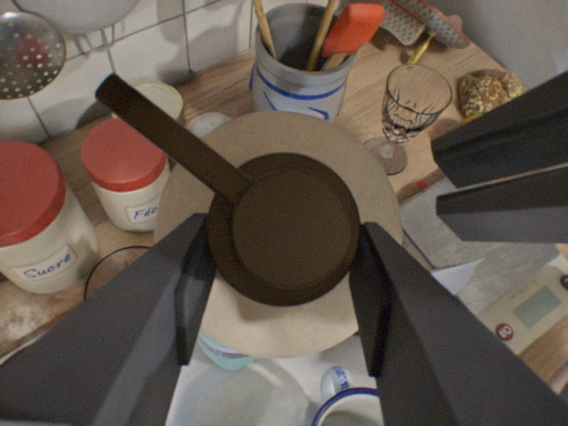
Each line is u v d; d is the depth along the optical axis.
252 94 0.603
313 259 0.071
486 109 0.695
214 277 0.107
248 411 0.470
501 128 0.092
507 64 0.837
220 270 0.091
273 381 0.486
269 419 0.468
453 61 0.775
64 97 0.595
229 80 0.712
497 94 0.696
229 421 0.465
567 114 0.086
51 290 0.525
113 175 0.476
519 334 0.525
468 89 0.724
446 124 0.707
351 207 0.092
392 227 0.122
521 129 0.091
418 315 0.065
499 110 0.093
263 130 0.120
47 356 0.053
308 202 0.071
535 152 0.095
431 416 0.053
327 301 0.113
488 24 0.828
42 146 0.626
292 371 0.493
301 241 0.071
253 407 0.472
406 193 0.640
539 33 0.761
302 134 0.120
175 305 0.076
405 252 0.087
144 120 0.076
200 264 0.087
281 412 0.473
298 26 0.591
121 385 0.051
